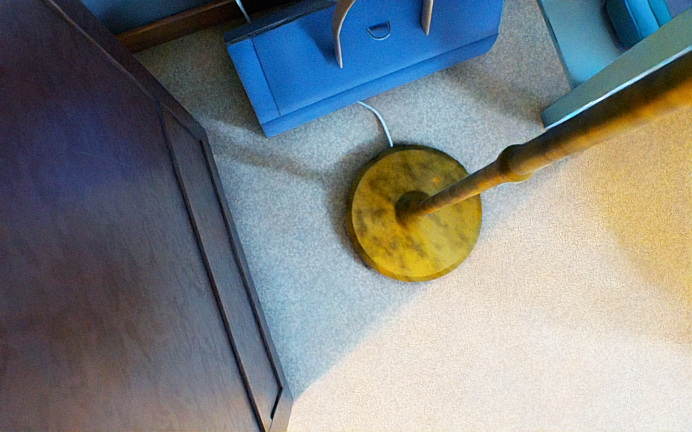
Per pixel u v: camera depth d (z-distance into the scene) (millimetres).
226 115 1116
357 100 1108
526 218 1128
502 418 1113
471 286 1120
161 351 475
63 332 317
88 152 450
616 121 301
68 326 325
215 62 1119
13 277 281
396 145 1125
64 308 328
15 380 253
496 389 1114
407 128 1127
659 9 906
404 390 1109
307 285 1110
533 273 1125
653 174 1140
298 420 1100
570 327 1123
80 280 363
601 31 973
